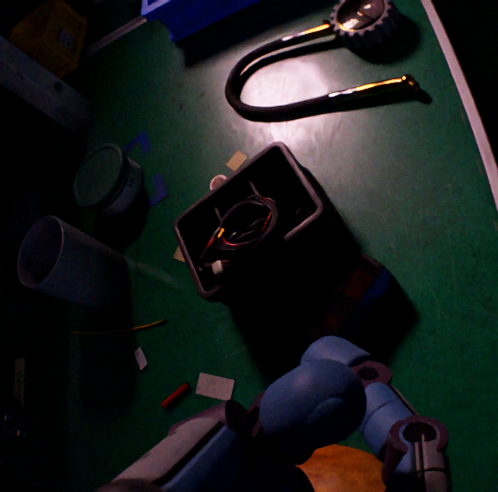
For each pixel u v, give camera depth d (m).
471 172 0.417
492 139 1.246
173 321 0.521
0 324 0.678
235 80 0.588
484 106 1.288
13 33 0.844
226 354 0.476
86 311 0.591
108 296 0.555
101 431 0.518
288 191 0.482
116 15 0.819
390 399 0.150
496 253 0.383
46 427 0.563
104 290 0.547
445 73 0.463
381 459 0.141
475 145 0.423
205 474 0.096
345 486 0.310
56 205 0.699
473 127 0.429
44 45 0.749
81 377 0.559
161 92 0.665
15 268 0.664
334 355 0.175
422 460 0.123
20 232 0.696
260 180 0.479
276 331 0.459
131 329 0.543
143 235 0.585
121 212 0.613
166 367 0.505
